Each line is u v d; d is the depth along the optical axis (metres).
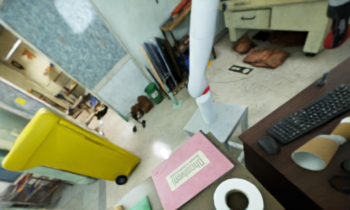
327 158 0.402
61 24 1.831
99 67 2.329
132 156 2.082
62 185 3.531
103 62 2.302
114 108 2.942
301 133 0.520
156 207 0.616
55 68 5.571
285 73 1.528
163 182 0.637
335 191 0.418
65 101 6.542
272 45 1.825
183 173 0.600
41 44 1.886
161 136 2.223
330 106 0.510
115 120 3.612
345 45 1.316
